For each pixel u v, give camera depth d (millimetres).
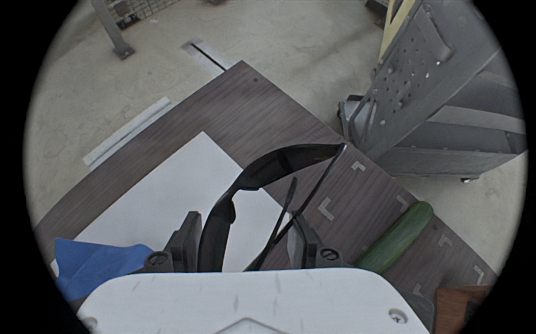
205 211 318
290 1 1593
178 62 1263
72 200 308
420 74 553
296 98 1221
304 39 1423
